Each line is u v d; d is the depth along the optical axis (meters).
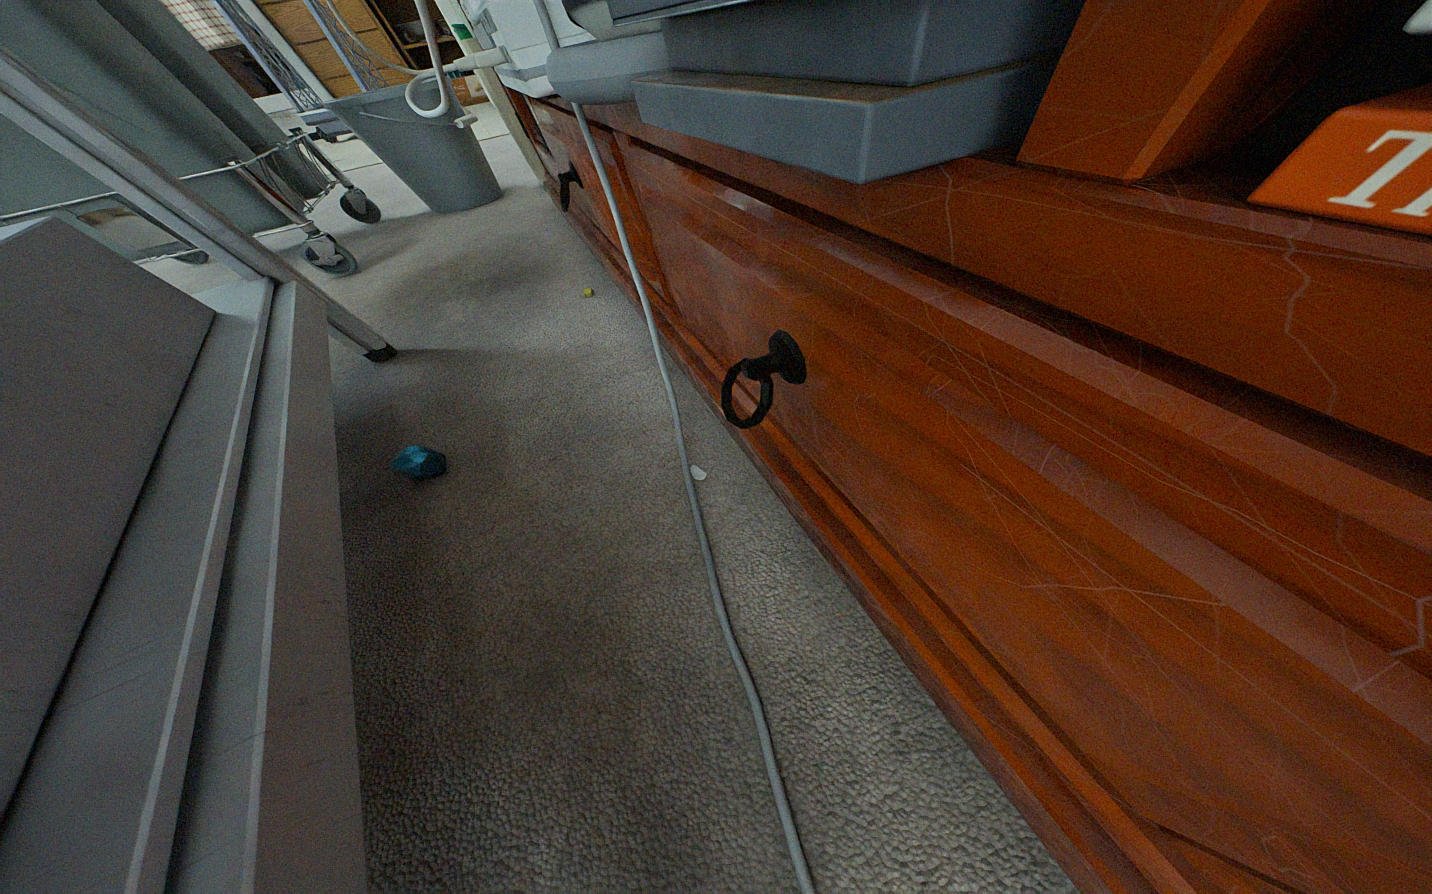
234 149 0.685
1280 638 0.058
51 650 0.146
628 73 0.161
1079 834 0.143
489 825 0.210
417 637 0.285
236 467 0.223
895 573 0.199
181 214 0.377
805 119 0.072
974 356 0.088
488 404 0.460
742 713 0.228
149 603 0.163
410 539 0.344
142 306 0.305
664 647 0.257
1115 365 0.067
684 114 0.111
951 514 0.119
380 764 0.235
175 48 0.683
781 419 0.228
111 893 0.103
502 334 0.568
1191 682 0.075
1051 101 0.057
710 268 0.198
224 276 0.945
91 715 0.135
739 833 0.195
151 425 0.242
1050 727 0.149
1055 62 0.064
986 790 0.194
